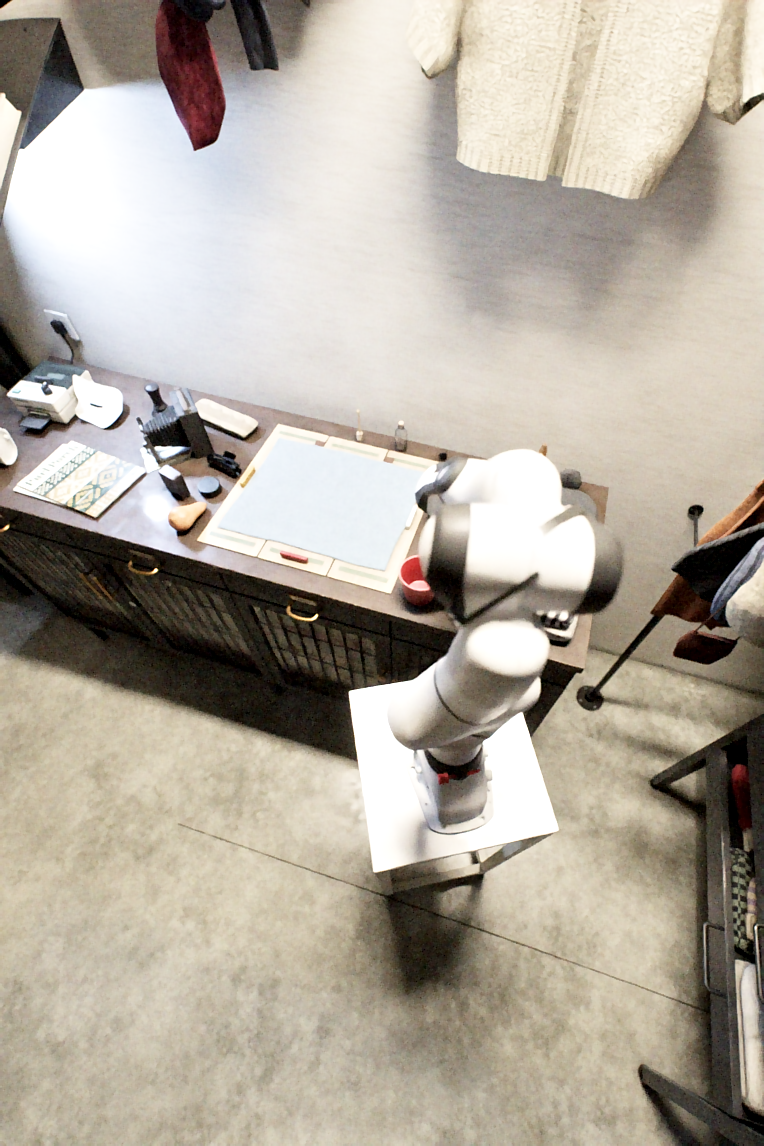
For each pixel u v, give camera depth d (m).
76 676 2.252
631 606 2.098
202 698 2.223
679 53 0.812
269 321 1.501
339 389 1.629
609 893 1.891
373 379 1.562
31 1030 1.620
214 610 1.612
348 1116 1.546
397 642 1.421
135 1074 1.576
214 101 1.032
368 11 0.933
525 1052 1.641
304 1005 1.678
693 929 1.843
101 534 1.396
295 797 2.022
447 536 0.500
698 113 0.878
